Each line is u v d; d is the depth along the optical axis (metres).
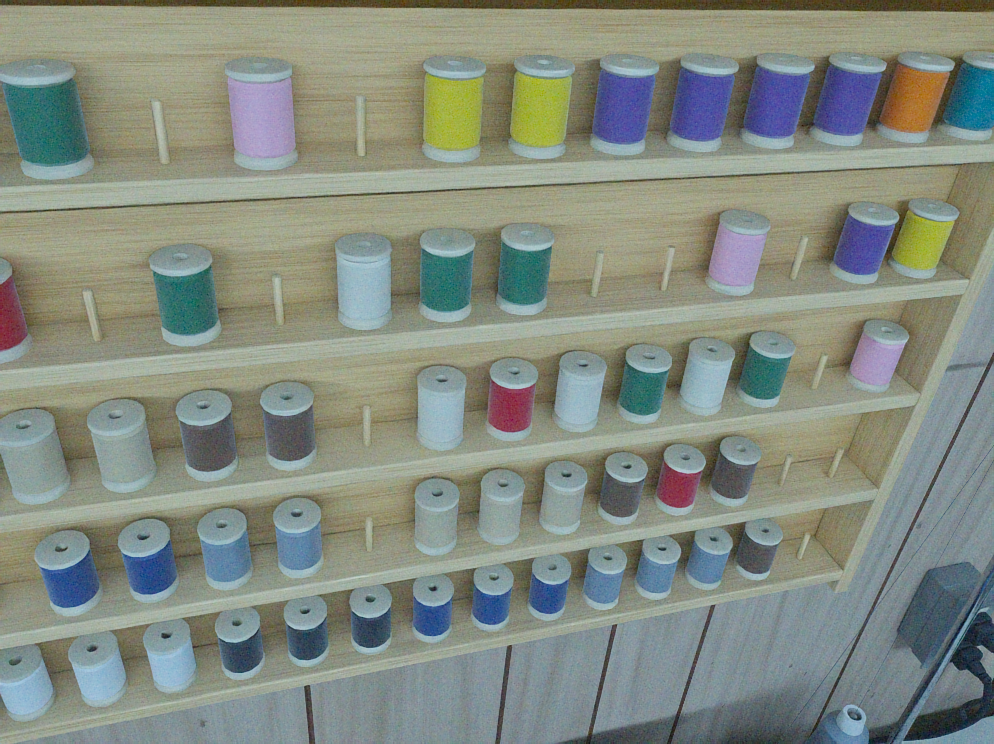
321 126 0.442
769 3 0.472
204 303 0.443
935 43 0.516
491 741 0.841
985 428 0.774
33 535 0.537
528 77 0.426
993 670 1.069
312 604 0.615
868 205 0.554
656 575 0.682
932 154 0.506
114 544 0.558
